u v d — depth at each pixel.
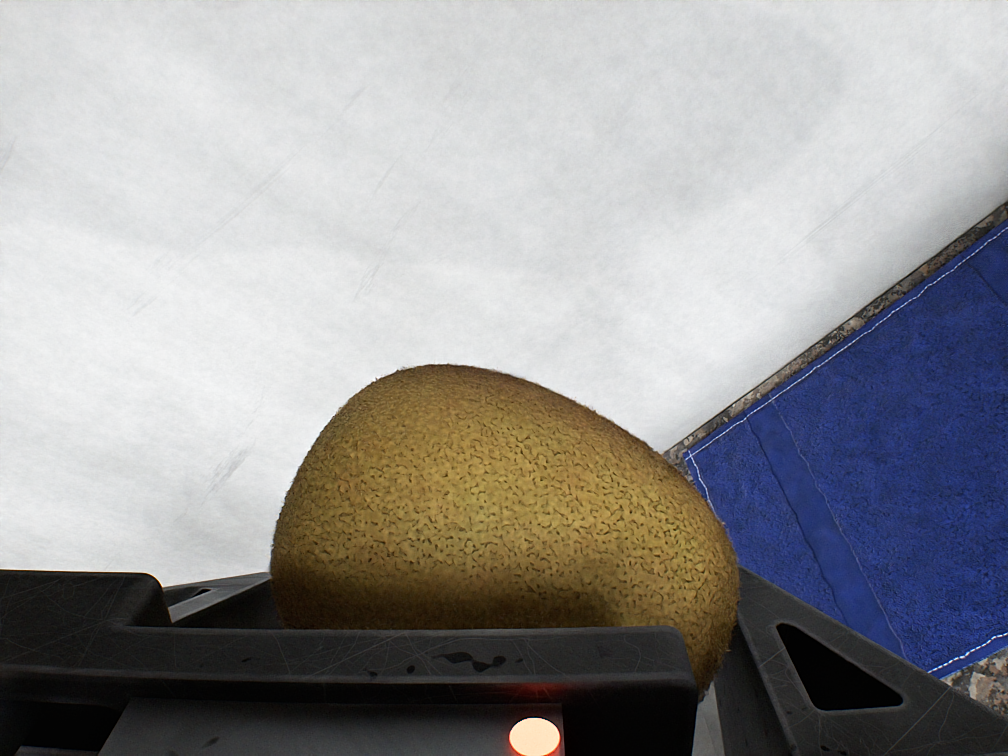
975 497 0.350
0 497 0.446
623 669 0.065
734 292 0.419
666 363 0.453
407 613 0.092
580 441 0.103
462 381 0.110
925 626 0.344
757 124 0.344
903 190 0.385
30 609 0.075
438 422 0.101
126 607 0.075
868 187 0.380
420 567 0.092
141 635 0.071
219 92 0.294
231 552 0.524
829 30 0.314
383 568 0.092
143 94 0.289
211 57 0.283
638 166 0.351
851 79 0.333
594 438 0.104
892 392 0.405
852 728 0.086
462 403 0.104
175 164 0.313
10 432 0.408
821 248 0.406
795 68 0.325
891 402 0.403
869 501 0.391
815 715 0.089
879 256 0.417
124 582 0.079
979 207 0.401
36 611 0.074
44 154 0.298
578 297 0.404
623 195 0.361
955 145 0.368
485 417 0.102
